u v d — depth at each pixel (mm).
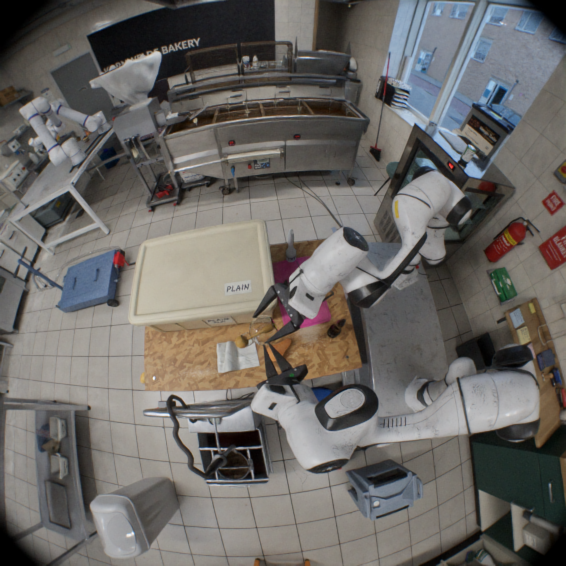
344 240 411
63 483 753
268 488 1143
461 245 1547
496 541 547
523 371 223
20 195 1610
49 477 741
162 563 714
